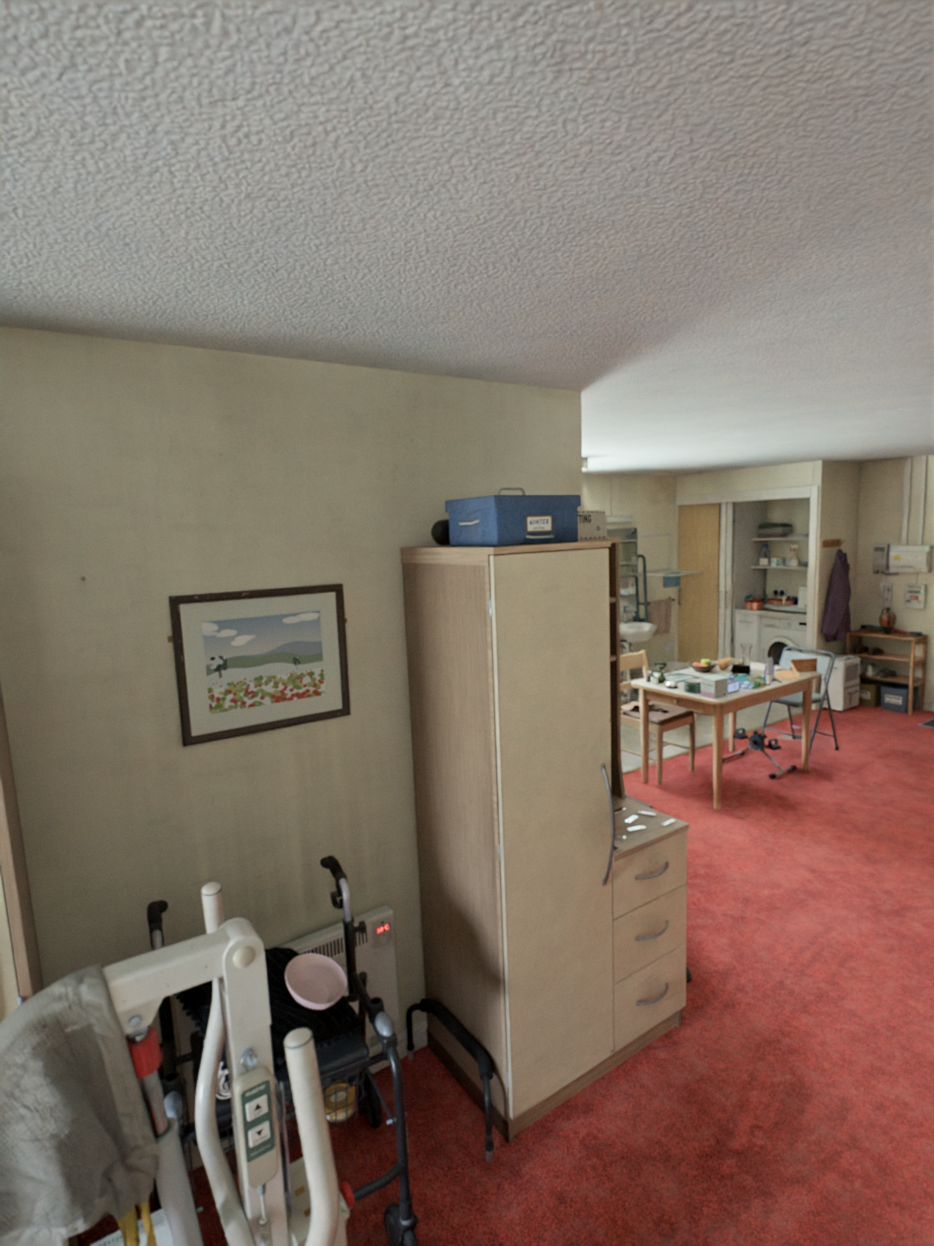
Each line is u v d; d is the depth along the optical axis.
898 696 6.244
